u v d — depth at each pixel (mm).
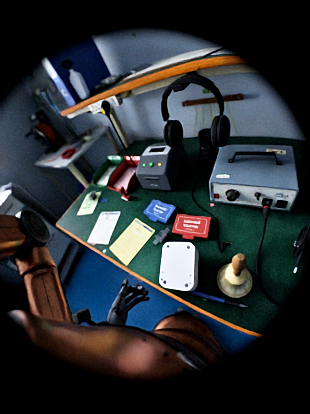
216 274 374
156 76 370
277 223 385
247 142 625
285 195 350
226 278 319
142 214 599
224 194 455
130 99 865
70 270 1459
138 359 124
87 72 626
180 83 316
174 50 557
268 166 389
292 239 343
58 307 259
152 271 444
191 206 534
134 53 640
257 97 542
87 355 105
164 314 941
